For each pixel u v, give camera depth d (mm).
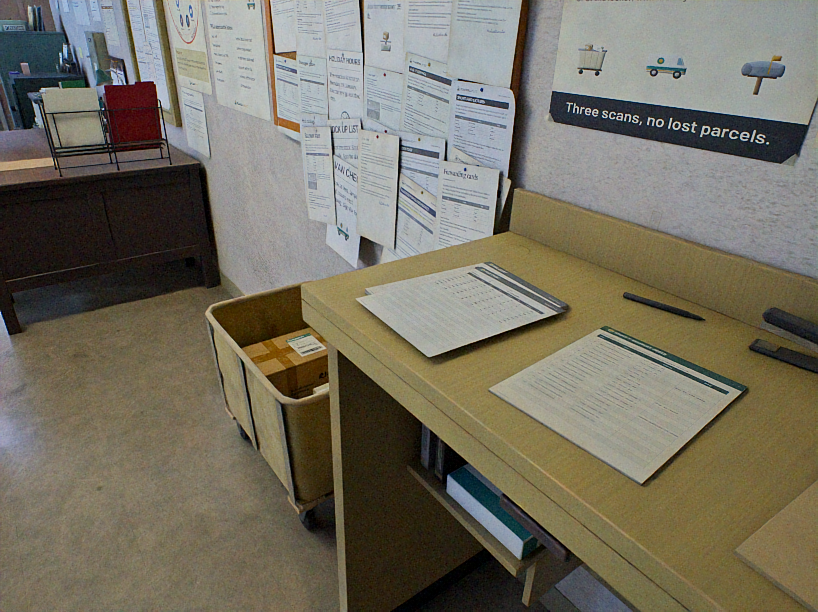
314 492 1717
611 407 692
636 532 525
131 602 1590
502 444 640
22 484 1977
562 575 1187
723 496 569
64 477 2012
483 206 1325
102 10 4200
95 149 2854
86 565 1693
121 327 2990
